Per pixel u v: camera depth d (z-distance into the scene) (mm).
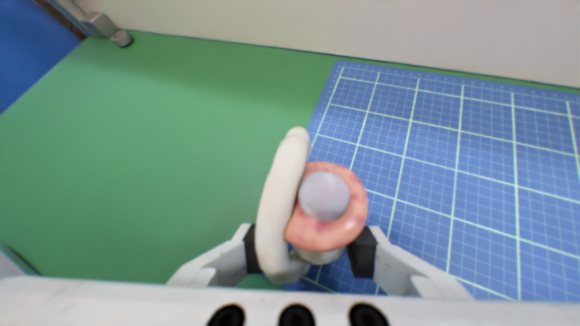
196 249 188
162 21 342
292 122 235
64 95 337
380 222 171
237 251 76
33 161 277
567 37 167
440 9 184
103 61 364
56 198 241
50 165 268
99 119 293
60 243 214
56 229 222
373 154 198
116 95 312
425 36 209
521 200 161
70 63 381
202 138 246
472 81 217
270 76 275
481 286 141
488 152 181
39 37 535
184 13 307
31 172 268
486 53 202
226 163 224
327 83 249
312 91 251
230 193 207
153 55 345
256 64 290
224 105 264
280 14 249
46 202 241
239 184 210
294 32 265
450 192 172
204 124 255
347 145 207
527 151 176
